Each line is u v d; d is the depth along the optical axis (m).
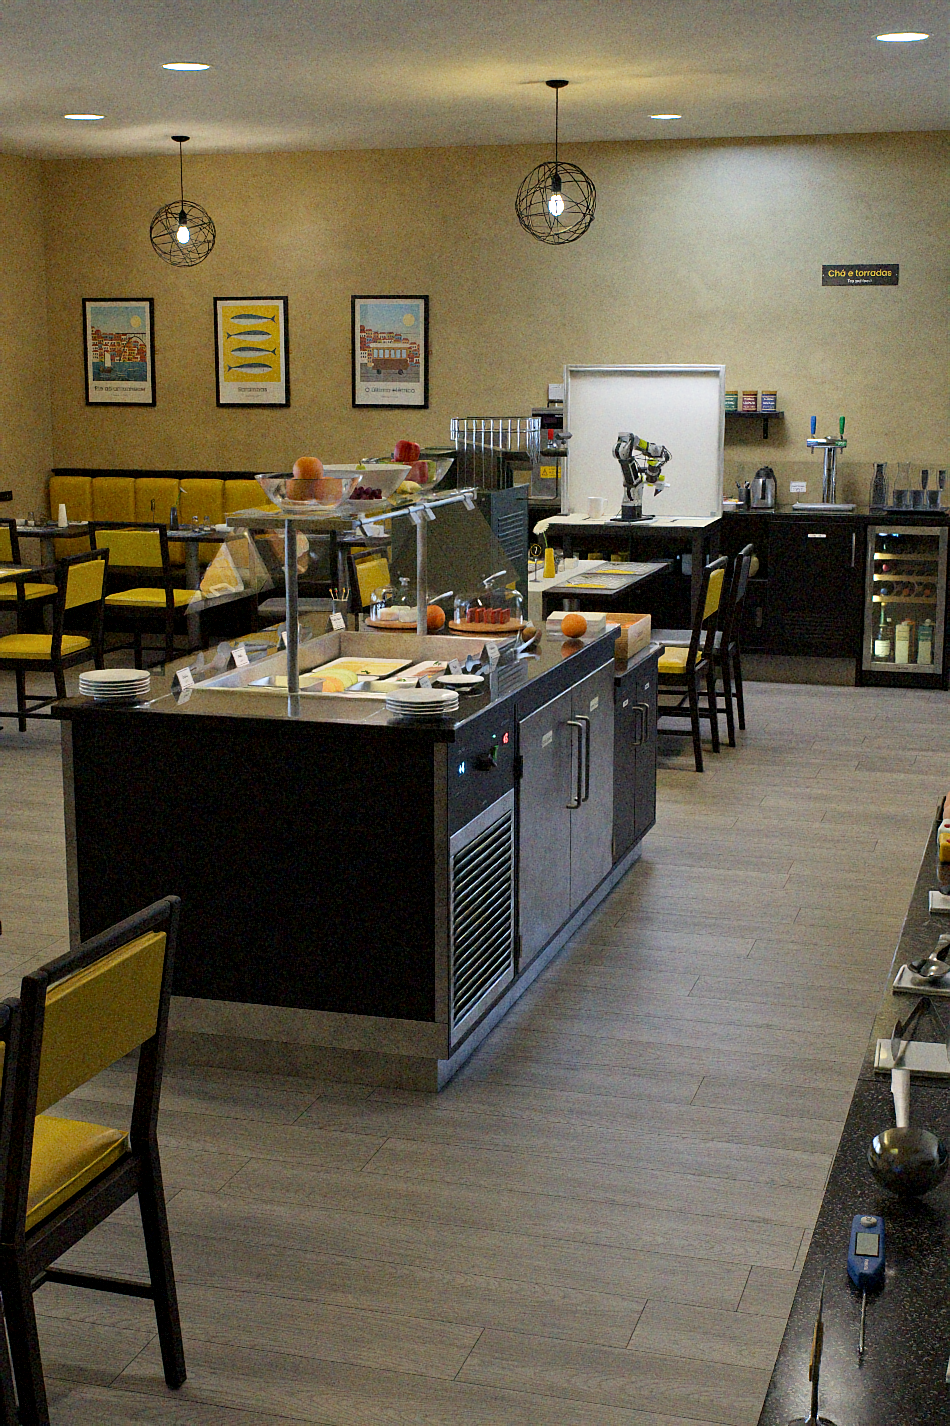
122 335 11.581
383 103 8.923
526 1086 4.625
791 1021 5.070
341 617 5.911
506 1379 3.310
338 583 9.667
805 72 7.941
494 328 10.922
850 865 6.600
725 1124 4.397
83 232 11.550
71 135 10.238
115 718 4.603
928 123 9.746
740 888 6.320
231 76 8.035
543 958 5.497
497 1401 3.241
